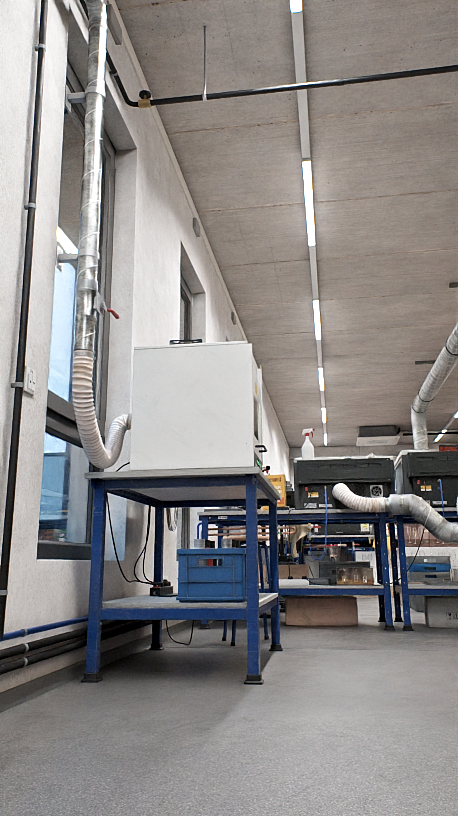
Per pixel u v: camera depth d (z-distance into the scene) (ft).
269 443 40.292
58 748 5.676
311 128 15.858
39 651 8.103
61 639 8.396
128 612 9.026
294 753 5.435
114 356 12.447
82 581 9.545
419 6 12.512
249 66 13.902
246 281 24.296
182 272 19.160
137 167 13.421
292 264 22.956
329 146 16.540
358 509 15.509
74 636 8.818
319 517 16.164
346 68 13.992
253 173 17.630
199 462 9.359
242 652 11.592
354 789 4.581
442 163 17.311
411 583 17.044
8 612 7.378
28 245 8.037
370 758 5.295
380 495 16.461
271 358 33.414
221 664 10.231
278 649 11.735
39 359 8.424
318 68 13.980
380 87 14.554
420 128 15.922
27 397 8.043
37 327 8.409
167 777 4.862
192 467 9.356
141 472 9.225
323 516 16.156
